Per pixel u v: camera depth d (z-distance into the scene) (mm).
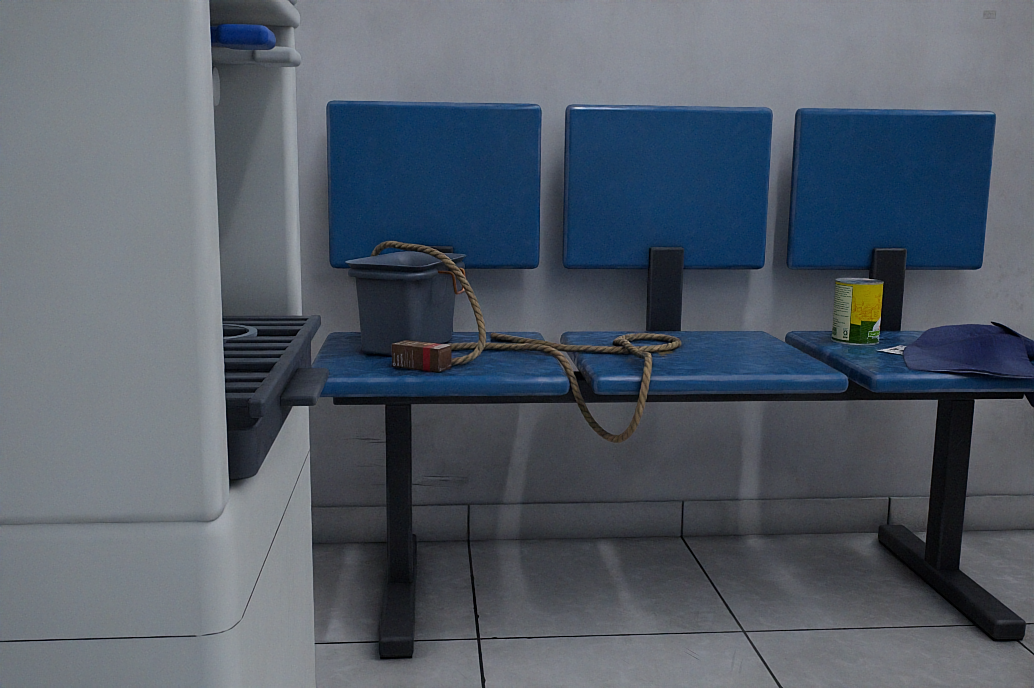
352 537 1933
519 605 1677
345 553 1886
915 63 1869
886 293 1844
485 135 1745
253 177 723
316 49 1778
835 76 1861
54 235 437
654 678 1449
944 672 1476
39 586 464
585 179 1772
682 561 1867
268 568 575
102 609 468
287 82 715
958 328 1725
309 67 1782
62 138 430
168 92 431
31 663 470
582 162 1766
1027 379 1495
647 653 1521
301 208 1824
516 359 1550
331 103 1716
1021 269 1957
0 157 430
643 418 1947
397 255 1704
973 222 1844
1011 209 1934
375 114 1723
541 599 1701
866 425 1988
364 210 1750
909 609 1680
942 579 1726
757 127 1781
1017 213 1936
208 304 450
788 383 1465
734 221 1807
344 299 1859
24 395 448
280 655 620
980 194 1836
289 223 732
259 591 544
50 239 437
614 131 1761
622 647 1539
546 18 1800
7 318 442
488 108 1738
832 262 1836
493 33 1797
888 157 1810
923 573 1790
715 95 1849
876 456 2001
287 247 734
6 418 449
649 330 1820
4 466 453
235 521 483
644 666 1482
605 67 1824
